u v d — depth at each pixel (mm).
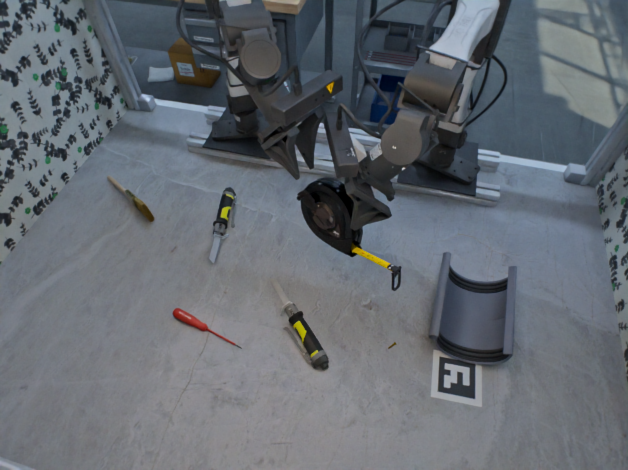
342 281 945
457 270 958
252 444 749
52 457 738
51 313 906
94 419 776
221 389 807
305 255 987
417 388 804
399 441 749
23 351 855
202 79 2398
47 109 1023
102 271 968
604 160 1041
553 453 733
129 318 897
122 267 973
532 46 3008
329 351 849
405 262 972
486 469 721
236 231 1031
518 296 917
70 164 1134
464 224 1035
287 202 1084
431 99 590
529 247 993
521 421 766
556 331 868
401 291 928
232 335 872
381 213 703
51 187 1086
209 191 1110
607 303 904
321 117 676
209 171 1154
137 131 1257
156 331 879
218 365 835
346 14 3305
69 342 866
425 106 608
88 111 1158
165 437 757
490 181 1120
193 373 826
